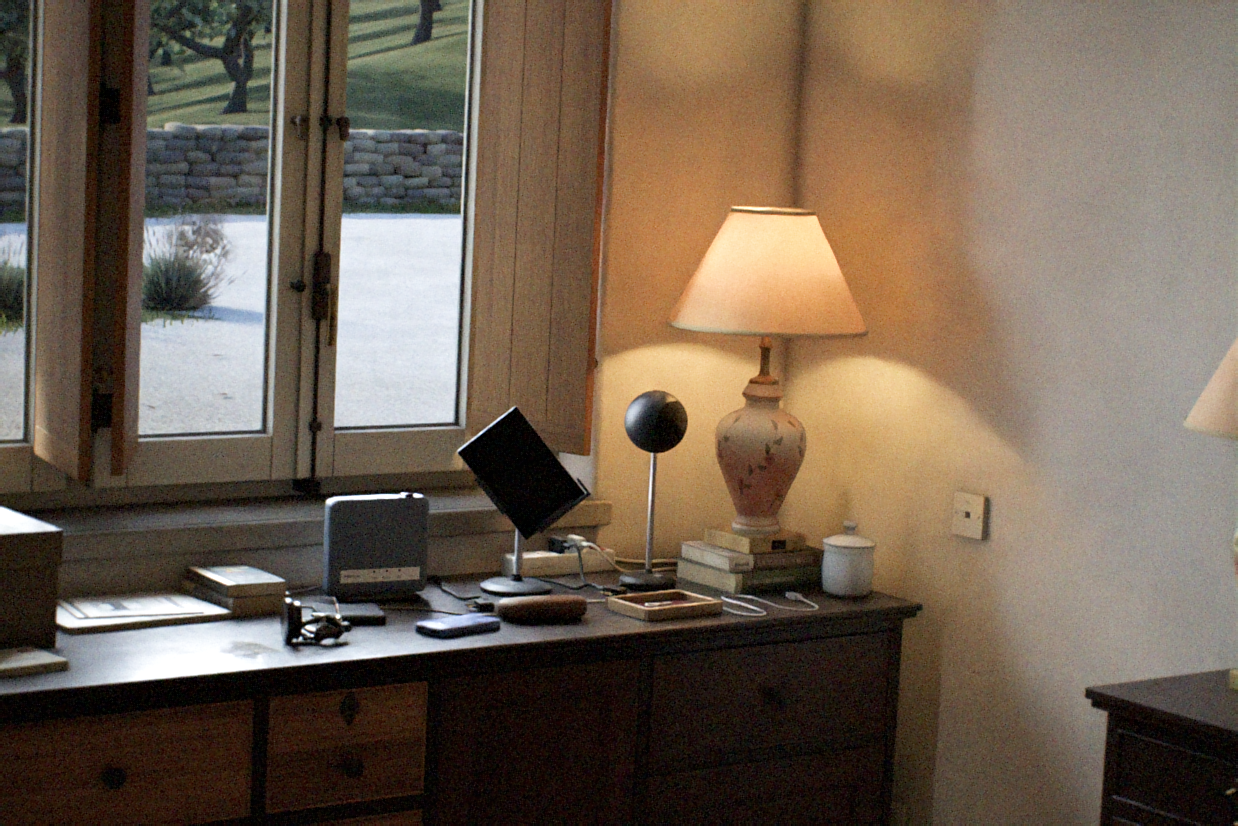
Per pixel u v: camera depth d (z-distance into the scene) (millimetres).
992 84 4767
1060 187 4637
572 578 4857
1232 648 4348
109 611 4275
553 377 4862
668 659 4481
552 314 4855
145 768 3920
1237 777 3706
